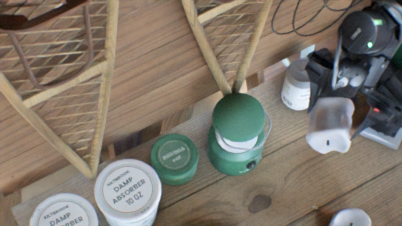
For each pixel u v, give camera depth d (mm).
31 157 1624
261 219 1748
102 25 1379
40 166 1674
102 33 1395
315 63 1425
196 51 1612
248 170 1780
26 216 1742
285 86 1794
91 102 1459
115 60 1487
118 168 1659
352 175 1792
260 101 1861
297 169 1796
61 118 1558
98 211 1749
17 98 1327
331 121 1447
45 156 1650
